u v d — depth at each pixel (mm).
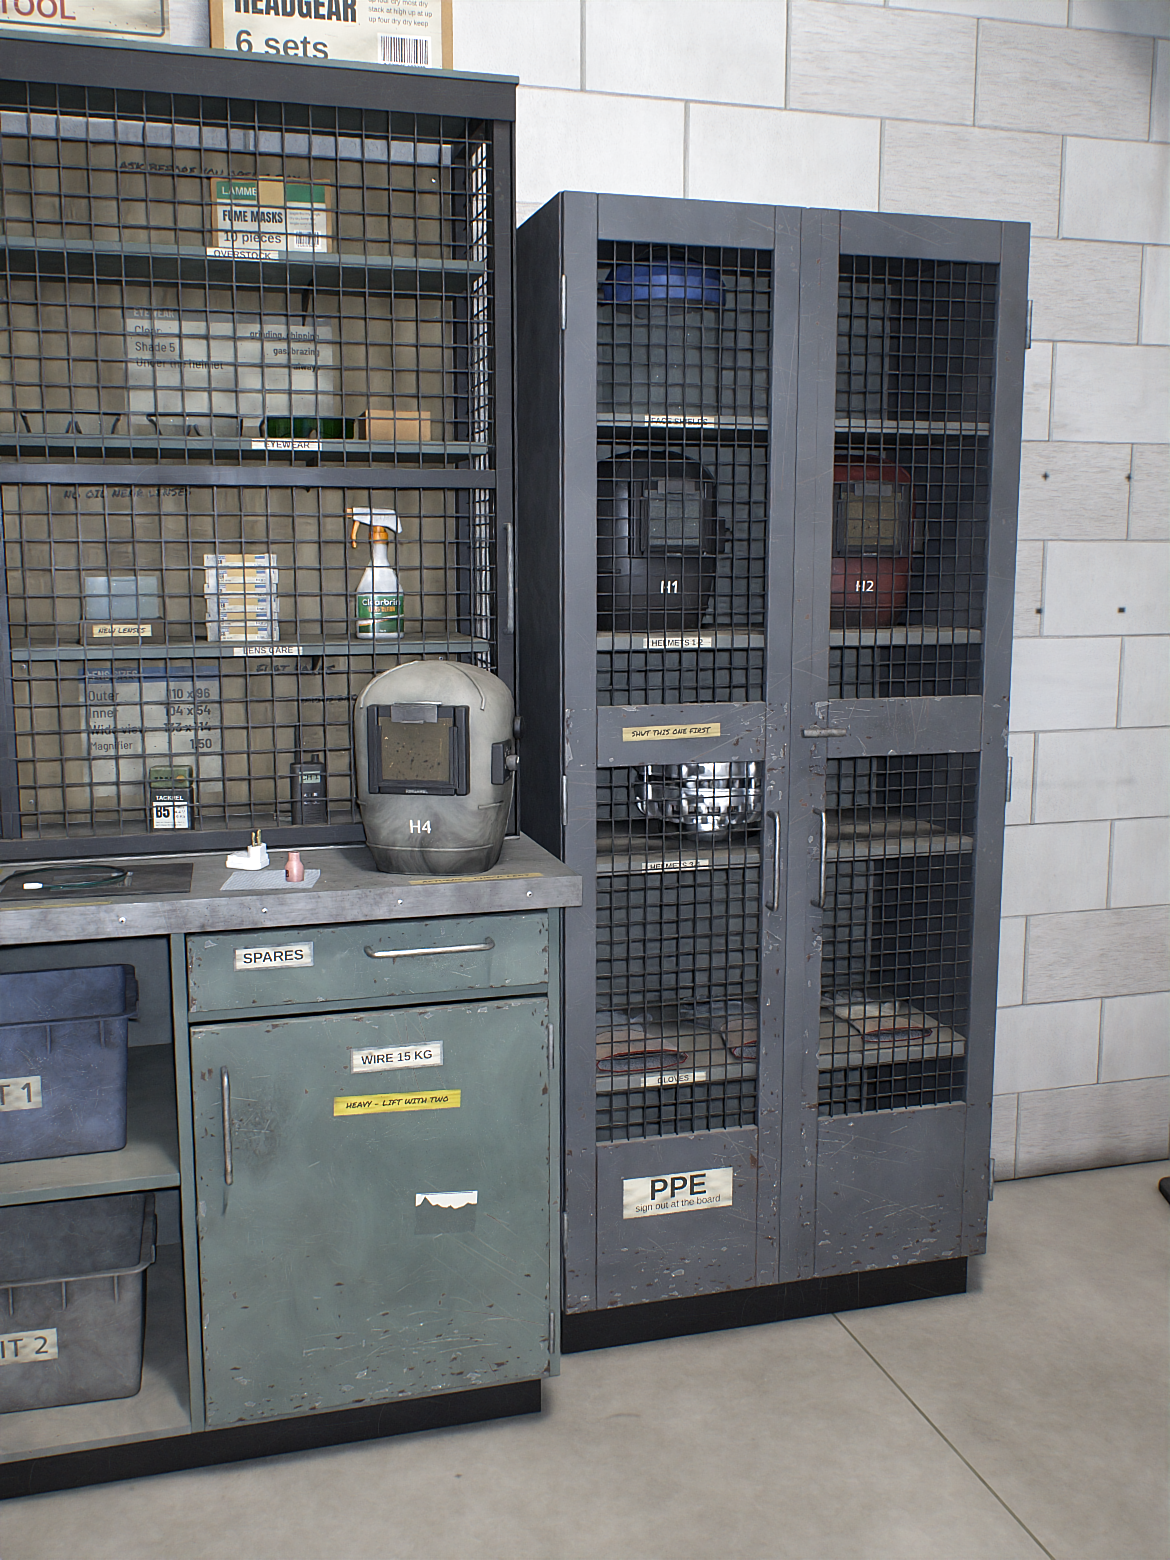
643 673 2915
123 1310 2271
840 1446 2355
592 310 2318
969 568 2705
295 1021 2168
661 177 2802
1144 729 3277
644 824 2866
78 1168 2200
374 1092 2217
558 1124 2330
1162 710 3283
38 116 2495
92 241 2200
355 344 2681
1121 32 3021
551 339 2374
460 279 2495
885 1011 2878
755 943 3068
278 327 2639
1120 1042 3382
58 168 2505
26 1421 2242
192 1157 2176
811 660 2503
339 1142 2213
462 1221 2286
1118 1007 3367
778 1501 2219
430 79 2285
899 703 2565
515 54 2695
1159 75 3057
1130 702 3257
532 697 2592
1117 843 3302
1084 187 3047
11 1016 2434
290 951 2149
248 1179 2183
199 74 2194
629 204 2310
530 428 2527
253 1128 2174
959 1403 2474
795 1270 2667
